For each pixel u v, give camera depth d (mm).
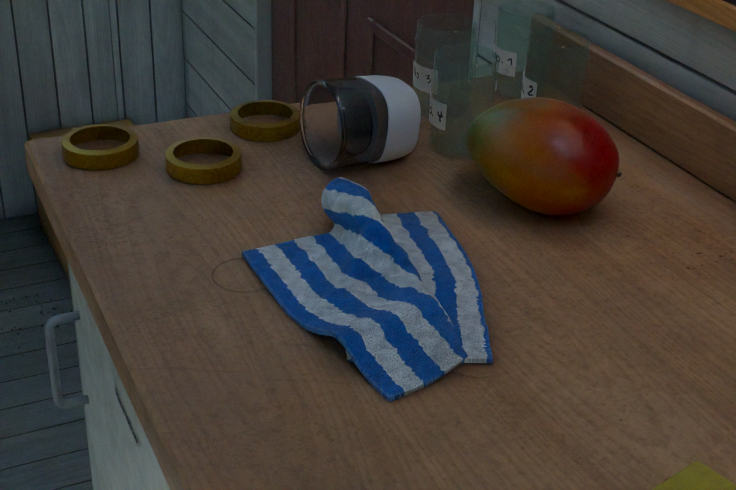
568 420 765
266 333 843
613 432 755
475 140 1022
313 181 1069
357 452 727
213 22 2567
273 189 1051
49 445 2095
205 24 2628
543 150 968
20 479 2011
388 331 815
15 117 2737
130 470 1040
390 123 1068
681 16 1117
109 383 1061
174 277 908
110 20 2726
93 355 1124
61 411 2183
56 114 2778
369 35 1859
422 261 927
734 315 889
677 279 935
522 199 994
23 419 2158
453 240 968
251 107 1197
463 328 841
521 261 951
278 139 1145
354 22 1920
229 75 2529
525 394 788
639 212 1038
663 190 1080
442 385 794
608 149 978
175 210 1008
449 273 913
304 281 900
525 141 976
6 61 2664
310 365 809
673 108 1117
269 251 940
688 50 1117
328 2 2008
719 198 1070
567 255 963
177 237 965
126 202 1018
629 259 961
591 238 991
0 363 2312
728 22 1040
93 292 888
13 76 2688
